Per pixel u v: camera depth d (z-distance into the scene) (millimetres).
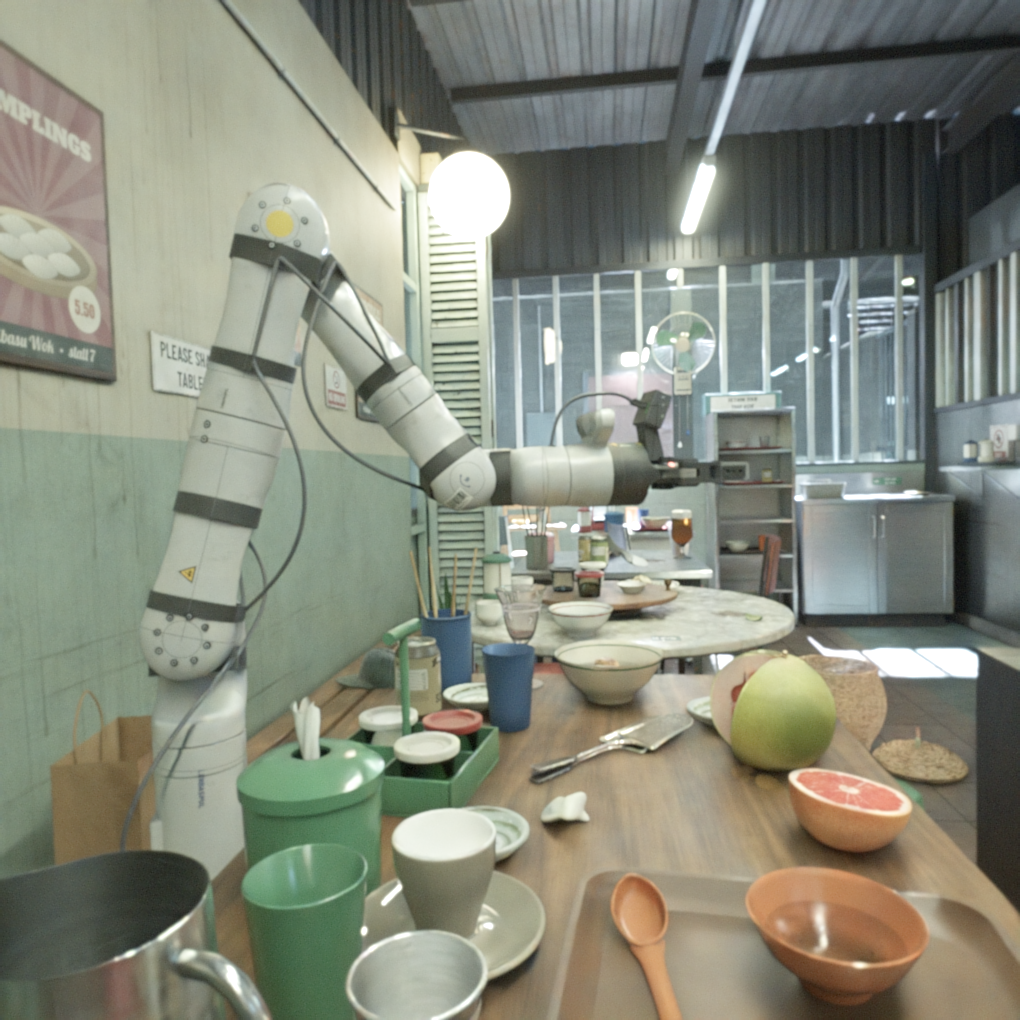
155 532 1547
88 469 1351
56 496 1271
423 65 4207
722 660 4318
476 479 799
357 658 2744
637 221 5638
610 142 5603
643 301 8008
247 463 752
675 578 2626
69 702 1290
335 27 2841
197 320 1725
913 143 5391
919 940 490
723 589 5227
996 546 4581
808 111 5200
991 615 4660
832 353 7204
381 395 799
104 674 1381
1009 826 1464
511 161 5735
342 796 600
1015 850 1443
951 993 501
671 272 8974
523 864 687
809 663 3098
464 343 3972
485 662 1042
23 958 365
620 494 856
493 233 5803
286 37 2255
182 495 749
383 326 3185
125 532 1450
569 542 5778
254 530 1980
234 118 1922
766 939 498
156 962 307
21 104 1196
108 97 1429
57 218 1270
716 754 937
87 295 1340
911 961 465
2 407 1161
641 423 880
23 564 1196
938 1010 486
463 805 806
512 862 691
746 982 517
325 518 2481
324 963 443
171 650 737
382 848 724
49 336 1246
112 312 1408
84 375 1330
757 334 7877
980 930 550
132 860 384
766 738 837
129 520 1463
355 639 2747
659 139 5576
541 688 1245
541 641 1592
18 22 1210
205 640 745
